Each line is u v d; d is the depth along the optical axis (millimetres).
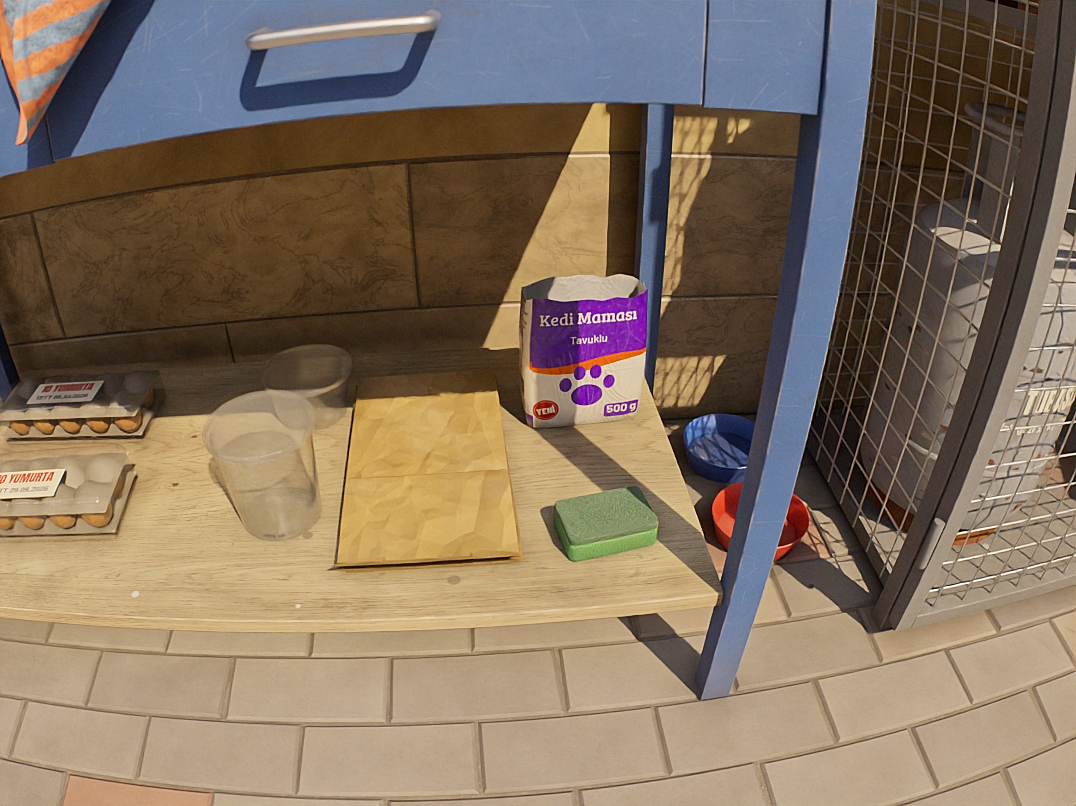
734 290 1145
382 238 1045
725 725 785
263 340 1116
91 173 927
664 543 787
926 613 833
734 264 1119
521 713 809
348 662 863
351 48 401
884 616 869
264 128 935
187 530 793
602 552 767
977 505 866
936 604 843
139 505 823
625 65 423
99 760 701
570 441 933
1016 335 600
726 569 721
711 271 1123
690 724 789
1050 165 514
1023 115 784
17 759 678
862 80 433
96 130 403
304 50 398
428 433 910
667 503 838
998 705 756
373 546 753
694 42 417
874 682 815
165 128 411
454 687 838
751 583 700
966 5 590
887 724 761
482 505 807
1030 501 1011
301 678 838
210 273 1043
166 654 854
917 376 858
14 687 765
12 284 999
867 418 947
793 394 574
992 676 795
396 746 766
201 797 685
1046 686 765
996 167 714
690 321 1170
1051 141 506
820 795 694
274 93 410
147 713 774
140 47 378
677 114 982
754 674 843
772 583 968
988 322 643
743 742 763
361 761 747
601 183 1030
